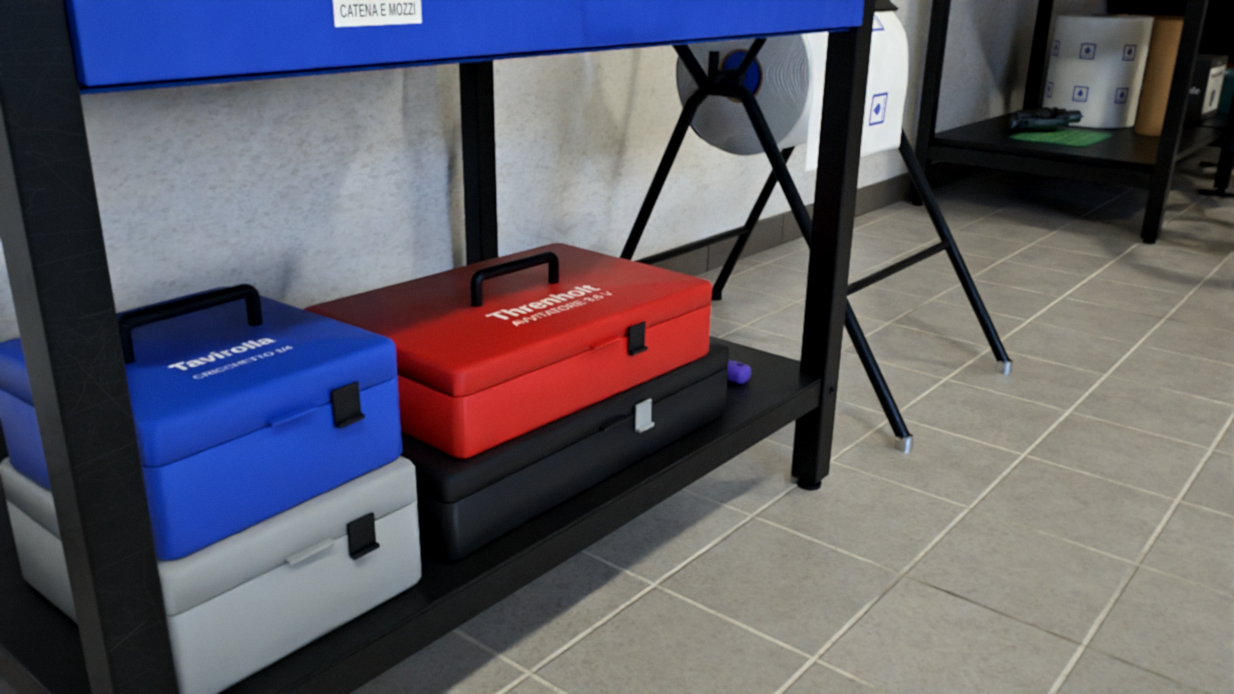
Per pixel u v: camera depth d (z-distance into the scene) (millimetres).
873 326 2054
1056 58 3288
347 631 825
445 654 1068
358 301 1048
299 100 1473
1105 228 2855
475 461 913
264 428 737
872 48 1657
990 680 1045
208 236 1414
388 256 1665
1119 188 3373
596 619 1129
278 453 751
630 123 2063
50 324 563
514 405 941
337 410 781
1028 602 1174
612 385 1044
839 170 1250
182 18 574
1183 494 1421
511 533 969
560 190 1948
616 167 2061
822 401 1355
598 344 1004
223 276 1446
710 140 1662
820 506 1372
